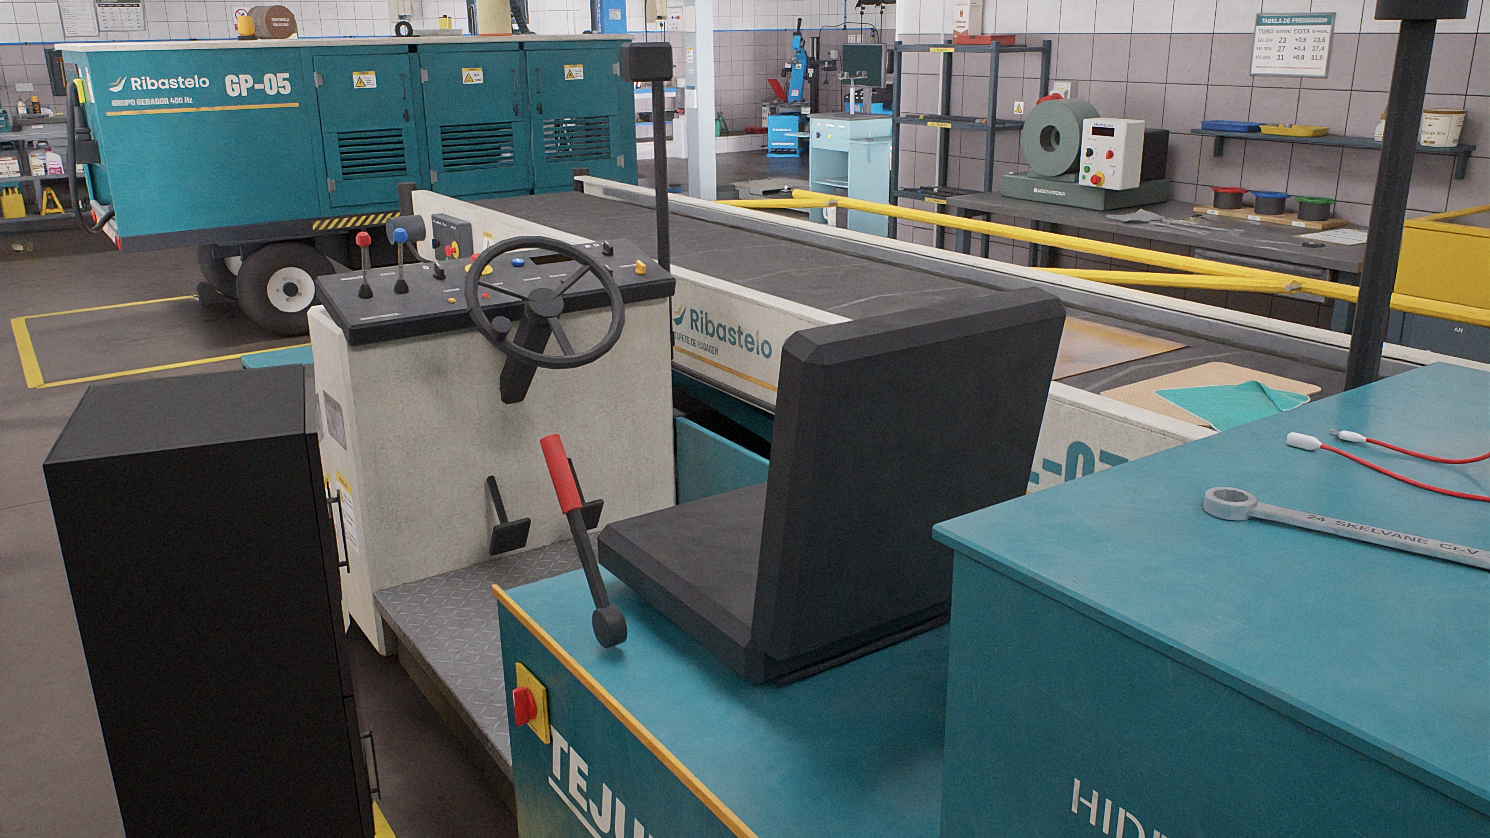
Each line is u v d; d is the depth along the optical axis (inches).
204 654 75.79
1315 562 32.93
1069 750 33.35
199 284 287.10
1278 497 37.46
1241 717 28.15
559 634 69.34
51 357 241.12
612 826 65.18
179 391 82.80
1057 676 33.19
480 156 287.32
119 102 222.35
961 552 34.92
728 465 110.54
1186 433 71.47
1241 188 178.03
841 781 55.46
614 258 113.06
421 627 97.56
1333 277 147.25
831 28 616.64
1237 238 157.62
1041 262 214.49
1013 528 35.45
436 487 104.80
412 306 98.98
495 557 110.11
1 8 447.68
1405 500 37.08
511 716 76.84
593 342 110.04
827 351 51.99
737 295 110.79
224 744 78.09
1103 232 205.42
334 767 81.41
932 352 55.38
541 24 378.34
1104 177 177.35
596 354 94.56
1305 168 172.13
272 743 79.26
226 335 256.73
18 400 212.73
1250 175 179.76
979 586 35.27
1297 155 172.78
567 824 71.56
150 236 231.44
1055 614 32.79
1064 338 100.82
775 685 63.65
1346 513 36.17
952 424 58.60
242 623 76.06
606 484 115.04
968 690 36.64
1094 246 117.67
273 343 249.50
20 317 276.05
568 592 74.50
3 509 163.47
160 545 72.75
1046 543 34.40
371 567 103.51
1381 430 43.44
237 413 77.80
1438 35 153.26
